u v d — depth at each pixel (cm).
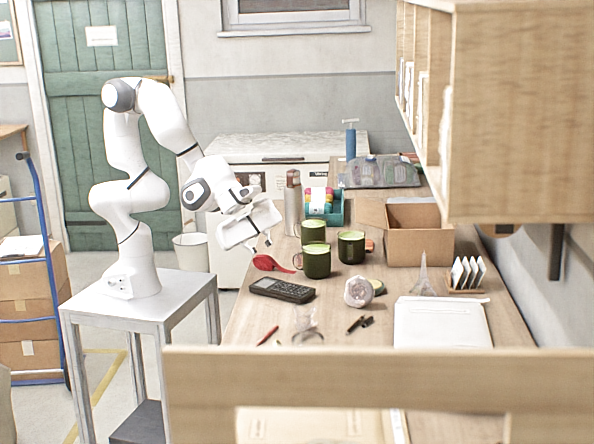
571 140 118.0
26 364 330.6
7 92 462.8
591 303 131.6
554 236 144.4
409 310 182.7
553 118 117.1
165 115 205.4
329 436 132.8
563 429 89.2
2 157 478.5
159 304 225.1
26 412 308.8
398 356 87.9
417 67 187.0
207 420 93.8
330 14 432.4
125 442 244.9
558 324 152.8
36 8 445.7
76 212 488.8
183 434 94.9
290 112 449.8
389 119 445.4
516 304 191.7
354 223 257.8
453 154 120.6
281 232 251.6
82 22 445.9
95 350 360.4
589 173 119.6
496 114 117.7
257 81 445.1
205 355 90.5
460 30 113.8
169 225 484.7
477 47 114.4
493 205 123.0
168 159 471.1
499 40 113.7
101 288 237.1
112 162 220.7
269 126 454.1
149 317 216.3
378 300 193.8
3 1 441.7
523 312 183.9
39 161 477.0
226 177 201.3
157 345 217.2
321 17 433.5
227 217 405.4
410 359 87.9
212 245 412.2
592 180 119.9
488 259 218.9
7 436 275.3
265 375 90.7
